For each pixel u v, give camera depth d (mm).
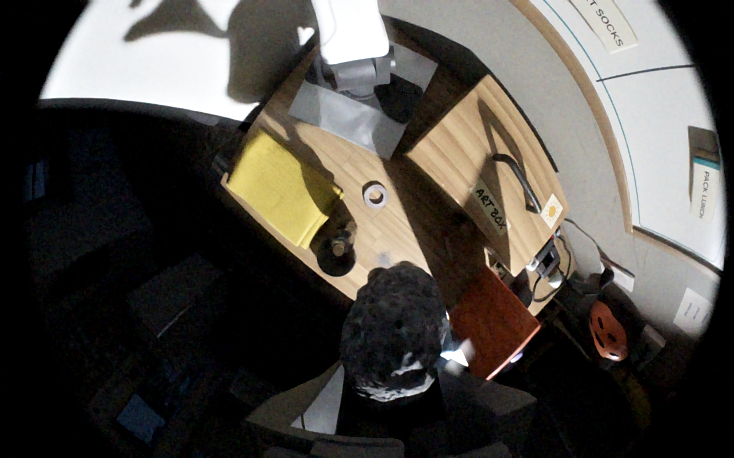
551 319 839
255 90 290
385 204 361
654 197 66
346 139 323
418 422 2023
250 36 179
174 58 104
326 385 78
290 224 355
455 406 70
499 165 240
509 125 225
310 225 355
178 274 935
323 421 63
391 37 285
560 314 826
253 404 1362
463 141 234
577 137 169
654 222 73
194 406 942
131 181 1159
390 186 357
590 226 254
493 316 293
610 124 93
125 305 463
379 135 319
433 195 359
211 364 1565
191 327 828
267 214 351
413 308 101
